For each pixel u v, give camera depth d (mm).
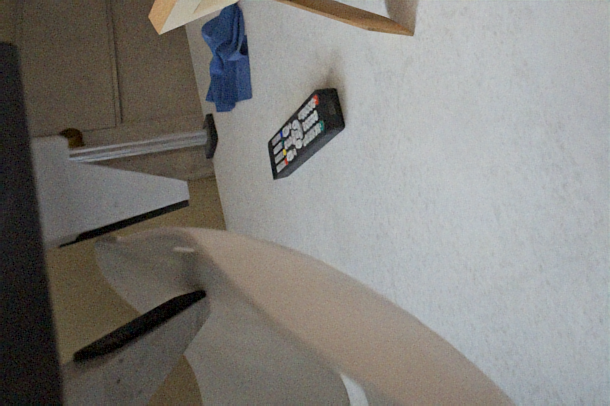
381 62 470
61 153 112
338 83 541
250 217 791
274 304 81
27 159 94
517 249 332
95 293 1118
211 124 961
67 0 1608
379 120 473
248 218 799
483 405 76
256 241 103
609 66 276
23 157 94
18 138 94
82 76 1453
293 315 80
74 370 112
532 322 322
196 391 1071
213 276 139
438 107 400
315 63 589
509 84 337
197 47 1081
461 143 377
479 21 361
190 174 1357
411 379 74
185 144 947
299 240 631
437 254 402
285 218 670
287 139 598
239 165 837
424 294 416
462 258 377
